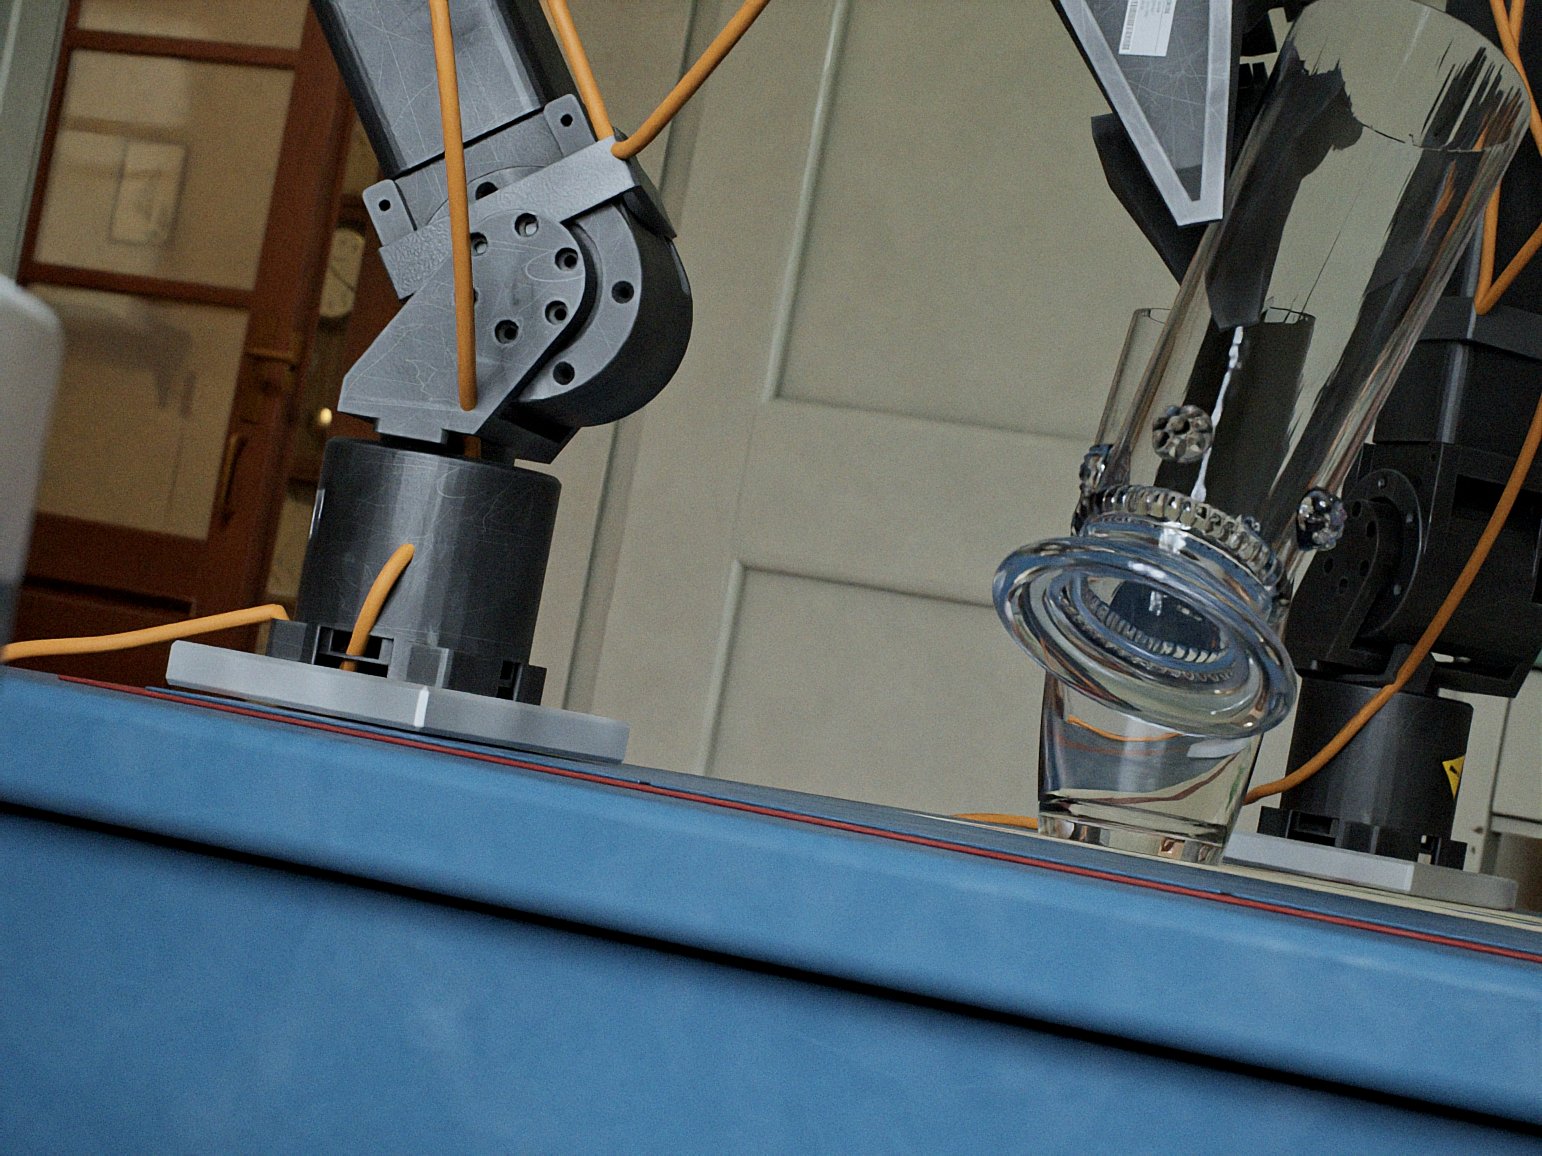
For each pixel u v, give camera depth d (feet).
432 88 3.690
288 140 24.395
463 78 3.686
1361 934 2.796
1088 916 2.826
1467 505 5.054
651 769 4.088
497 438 3.683
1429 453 5.026
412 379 3.631
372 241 29.705
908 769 13.861
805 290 14.217
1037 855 3.152
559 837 3.024
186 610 24.412
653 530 14.299
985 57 14.028
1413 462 5.082
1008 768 13.710
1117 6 3.394
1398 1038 2.716
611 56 14.734
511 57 3.681
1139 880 3.069
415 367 3.631
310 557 3.708
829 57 14.225
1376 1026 2.724
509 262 3.623
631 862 2.994
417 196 3.696
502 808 3.049
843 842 2.927
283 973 3.192
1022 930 2.847
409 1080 3.129
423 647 3.639
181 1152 3.216
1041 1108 2.891
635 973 3.050
